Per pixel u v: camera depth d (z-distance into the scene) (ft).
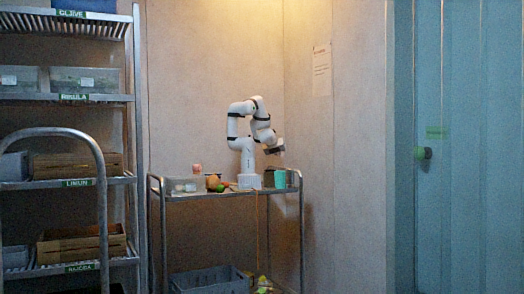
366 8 6.813
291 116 9.322
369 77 6.797
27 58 7.563
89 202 8.046
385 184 6.502
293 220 9.387
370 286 6.940
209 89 8.907
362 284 7.138
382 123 6.522
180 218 8.749
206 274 8.426
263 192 7.494
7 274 6.171
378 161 6.657
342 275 7.680
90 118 8.007
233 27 9.074
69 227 7.922
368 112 6.848
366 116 6.899
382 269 6.629
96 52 8.012
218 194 7.164
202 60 8.828
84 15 6.467
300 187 7.790
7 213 7.516
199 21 8.777
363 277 7.106
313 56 8.374
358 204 7.171
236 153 9.191
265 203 9.502
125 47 8.057
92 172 6.743
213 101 8.950
